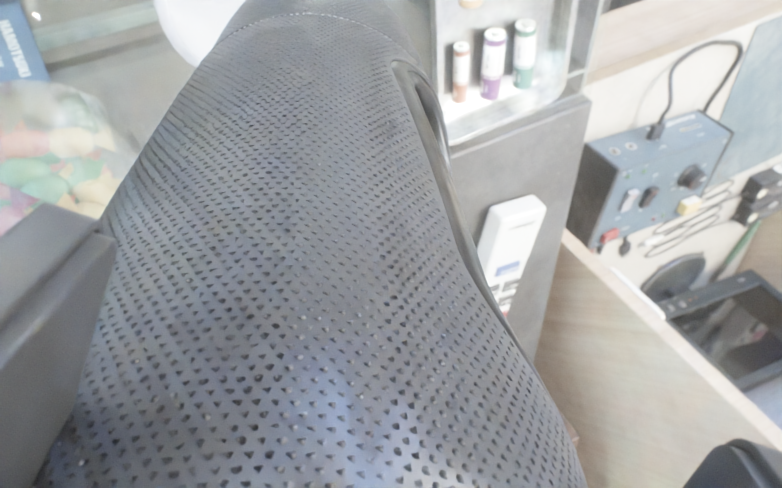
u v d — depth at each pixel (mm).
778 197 1130
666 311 1090
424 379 84
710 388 687
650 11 875
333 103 138
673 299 1114
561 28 475
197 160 122
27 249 59
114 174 525
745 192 1098
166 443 72
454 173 543
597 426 916
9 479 62
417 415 79
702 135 838
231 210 105
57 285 58
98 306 72
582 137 596
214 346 82
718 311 1113
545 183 614
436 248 109
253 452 70
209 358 80
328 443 72
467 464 77
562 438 98
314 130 127
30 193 319
